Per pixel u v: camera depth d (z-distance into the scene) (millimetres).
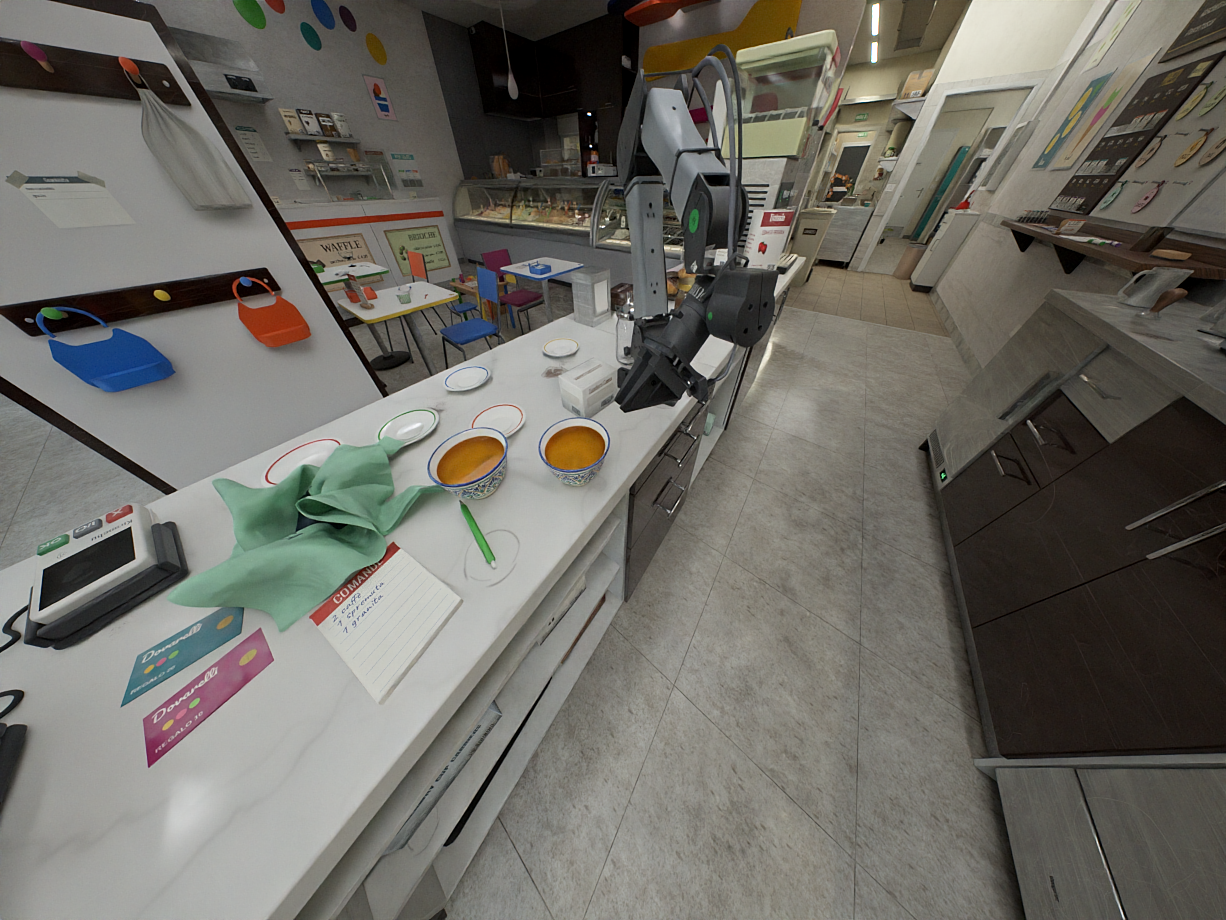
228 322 1123
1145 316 1006
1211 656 553
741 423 2091
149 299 966
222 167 969
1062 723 709
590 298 869
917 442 1928
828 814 801
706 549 1379
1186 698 561
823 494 1615
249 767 232
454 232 5953
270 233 1130
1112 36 2627
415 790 416
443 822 554
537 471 467
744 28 4081
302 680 272
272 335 1190
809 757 881
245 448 1280
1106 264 1742
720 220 312
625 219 4446
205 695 264
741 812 805
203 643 294
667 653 1077
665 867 741
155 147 869
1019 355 1325
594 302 883
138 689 268
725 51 280
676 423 594
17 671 279
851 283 4880
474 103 5459
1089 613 745
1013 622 906
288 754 237
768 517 1507
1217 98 1493
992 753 874
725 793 830
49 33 737
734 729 927
